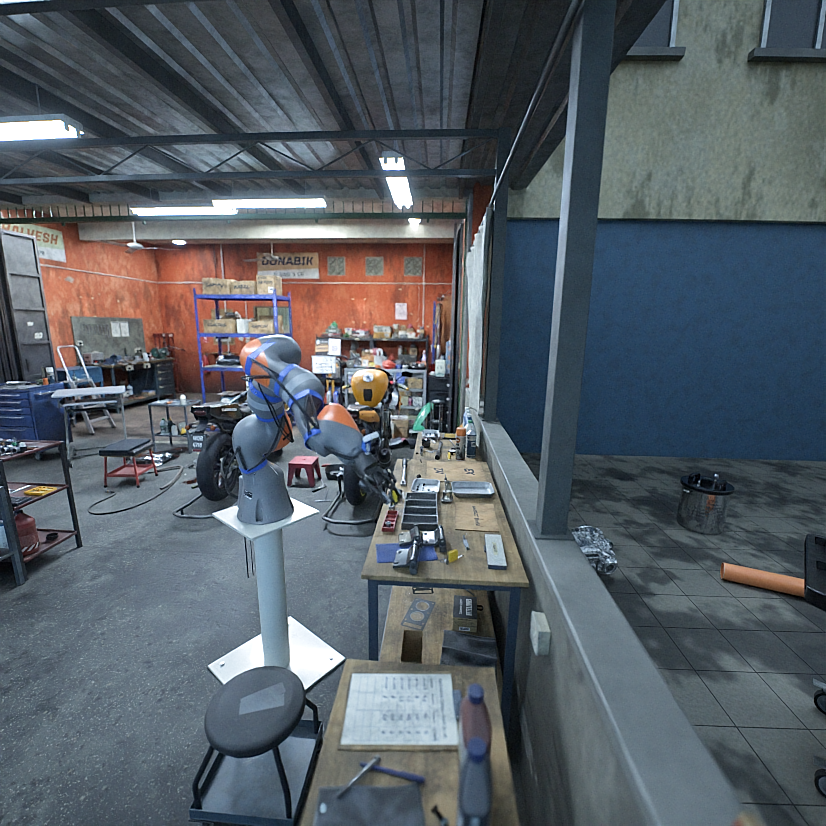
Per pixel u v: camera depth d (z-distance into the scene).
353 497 3.452
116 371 8.200
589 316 5.035
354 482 3.395
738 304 4.897
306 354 9.478
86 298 7.425
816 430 5.147
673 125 4.464
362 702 1.068
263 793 1.344
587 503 3.887
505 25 1.911
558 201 4.703
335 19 1.888
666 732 0.733
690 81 4.364
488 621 1.926
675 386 5.148
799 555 2.995
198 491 4.031
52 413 4.887
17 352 5.655
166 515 3.510
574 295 1.269
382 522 1.747
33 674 1.874
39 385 4.828
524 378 5.252
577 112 1.163
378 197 4.760
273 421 1.625
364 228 6.897
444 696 1.089
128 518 3.441
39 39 2.033
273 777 1.395
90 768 1.477
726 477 4.618
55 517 3.426
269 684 1.412
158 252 9.195
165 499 3.832
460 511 1.853
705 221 4.736
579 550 1.354
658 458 5.285
